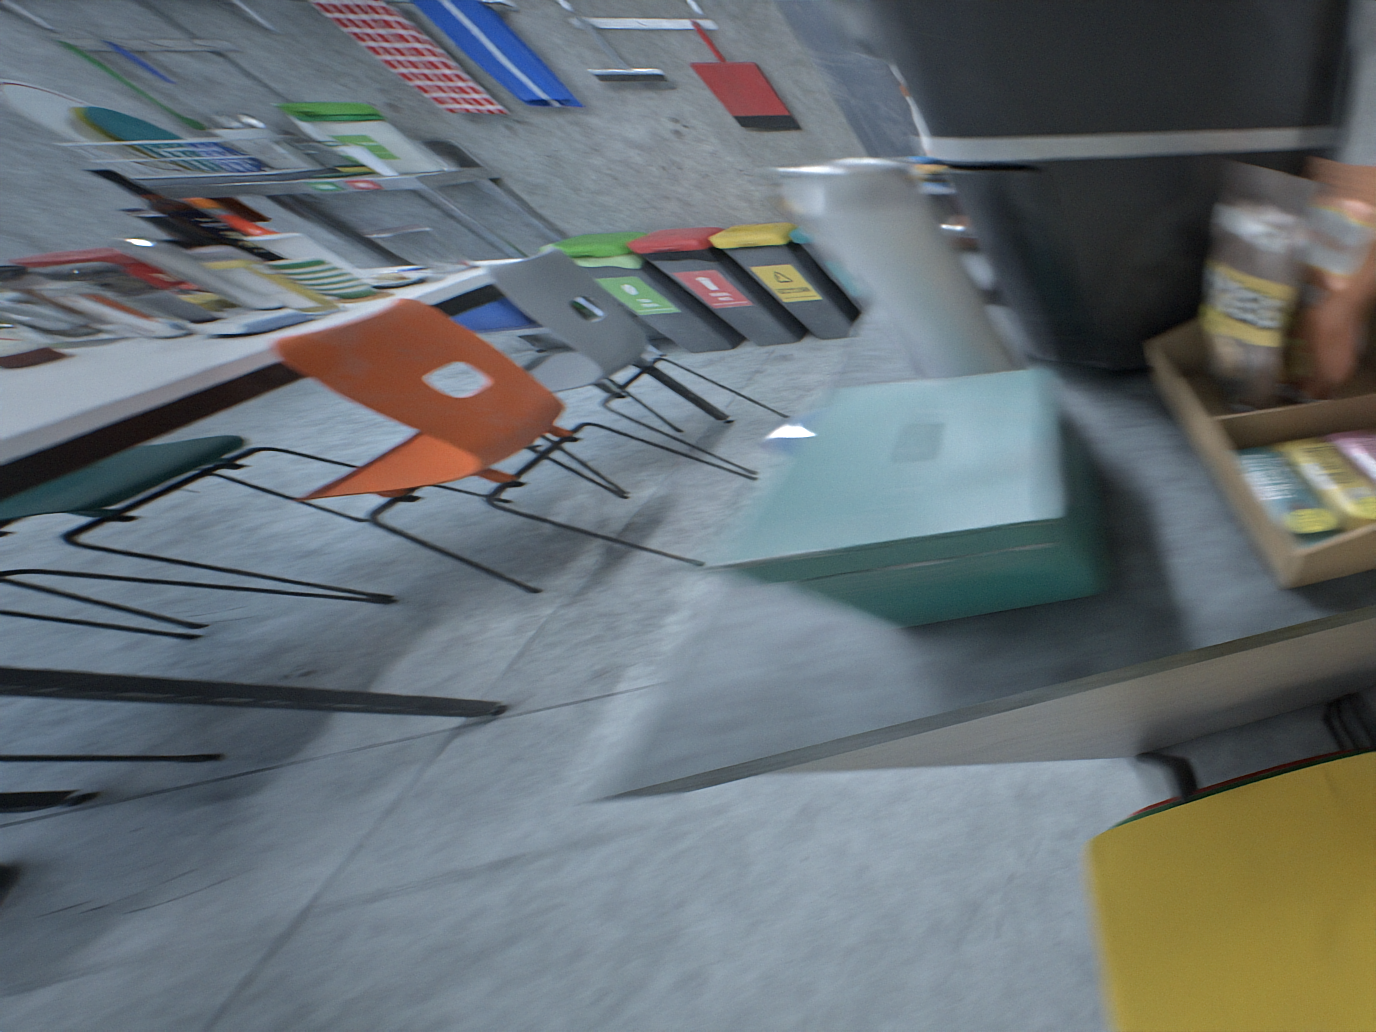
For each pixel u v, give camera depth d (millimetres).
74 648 1126
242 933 730
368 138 1606
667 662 1075
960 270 245
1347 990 299
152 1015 665
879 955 701
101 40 1438
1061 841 806
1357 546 187
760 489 157
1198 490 272
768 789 873
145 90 1533
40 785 896
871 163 220
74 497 934
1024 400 201
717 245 2022
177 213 971
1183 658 203
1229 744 922
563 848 808
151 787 890
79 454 678
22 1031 655
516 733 958
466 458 1039
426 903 754
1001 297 328
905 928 724
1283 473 249
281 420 1947
